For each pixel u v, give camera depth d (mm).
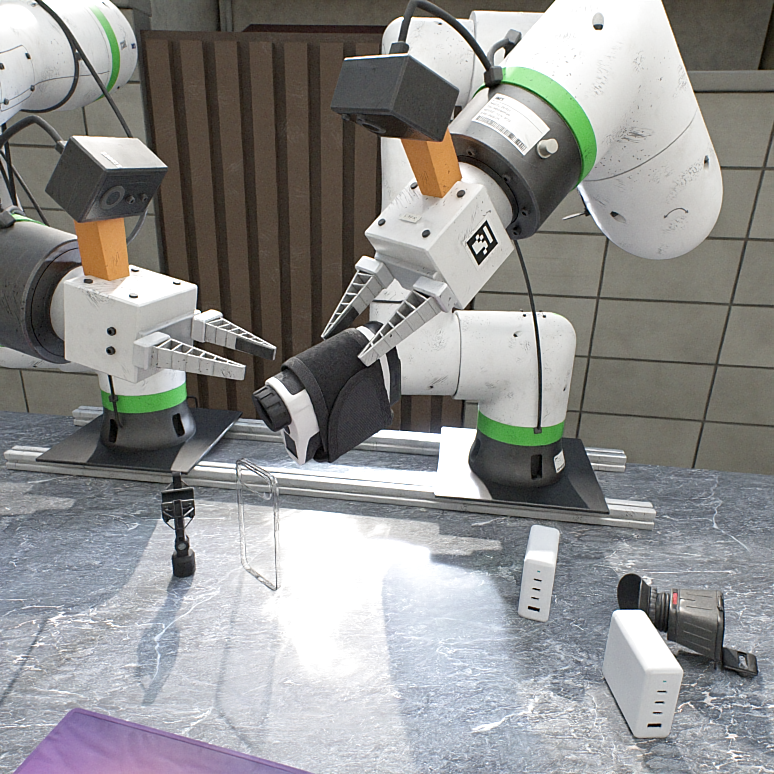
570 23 433
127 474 1001
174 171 2068
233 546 842
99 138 419
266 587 765
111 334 436
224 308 2242
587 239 1957
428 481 1028
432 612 731
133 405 1001
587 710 609
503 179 424
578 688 634
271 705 603
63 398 2417
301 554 830
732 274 1936
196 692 615
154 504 938
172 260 2175
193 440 1066
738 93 1773
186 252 2158
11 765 542
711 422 2113
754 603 768
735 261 1923
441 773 543
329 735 574
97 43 693
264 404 401
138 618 710
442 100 372
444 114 376
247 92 1981
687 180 496
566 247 1973
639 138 470
